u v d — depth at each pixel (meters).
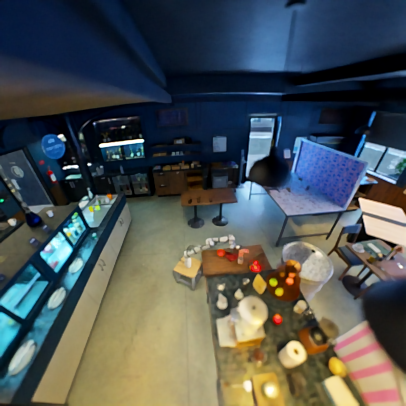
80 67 0.226
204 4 0.677
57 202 4.498
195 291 2.495
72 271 1.823
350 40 1.021
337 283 2.373
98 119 4.159
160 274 2.790
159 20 0.796
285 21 0.825
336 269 2.590
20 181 3.898
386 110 3.504
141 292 2.497
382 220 2.539
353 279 2.370
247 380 1.000
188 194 3.687
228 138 4.725
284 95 2.258
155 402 1.411
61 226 1.896
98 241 2.347
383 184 3.772
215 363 1.594
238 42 1.161
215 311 1.444
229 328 1.288
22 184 3.950
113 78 0.348
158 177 4.696
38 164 3.875
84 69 0.236
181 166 4.616
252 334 1.102
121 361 1.709
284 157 4.859
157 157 4.904
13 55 0.125
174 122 4.382
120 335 1.953
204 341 1.884
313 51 1.303
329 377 0.962
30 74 0.143
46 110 1.476
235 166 4.618
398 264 1.782
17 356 1.107
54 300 1.529
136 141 4.332
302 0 0.621
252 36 1.046
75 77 0.215
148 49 1.164
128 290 2.525
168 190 4.948
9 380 0.984
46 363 1.220
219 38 1.082
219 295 1.501
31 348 1.161
